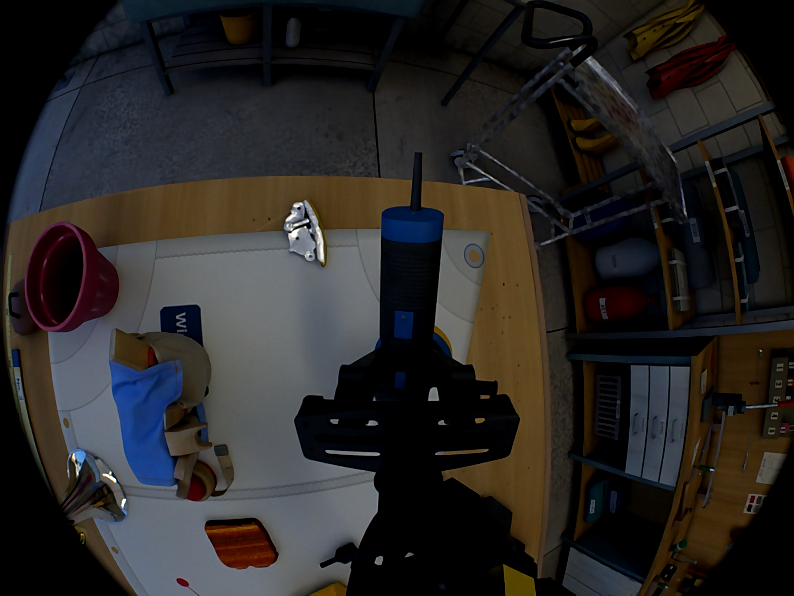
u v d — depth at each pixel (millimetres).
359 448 180
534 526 529
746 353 878
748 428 779
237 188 398
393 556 121
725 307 1038
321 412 172
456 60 1674
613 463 1315
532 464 539
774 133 534
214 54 927
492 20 1392
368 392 242
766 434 617
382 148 1381
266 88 1187
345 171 1297
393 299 238
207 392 350
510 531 503
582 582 1222
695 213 1048
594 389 1566
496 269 553
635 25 1118
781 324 492
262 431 372
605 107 671
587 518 1425
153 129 952
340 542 383
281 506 362
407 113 1462
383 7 833
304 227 425
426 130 1491
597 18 1195
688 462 834
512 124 1762
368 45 1230
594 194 1776
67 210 265
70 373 250
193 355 311
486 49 1107
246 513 338
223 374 363
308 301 422
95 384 271
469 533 105
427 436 168
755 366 809
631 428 1188
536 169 1779
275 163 1180
